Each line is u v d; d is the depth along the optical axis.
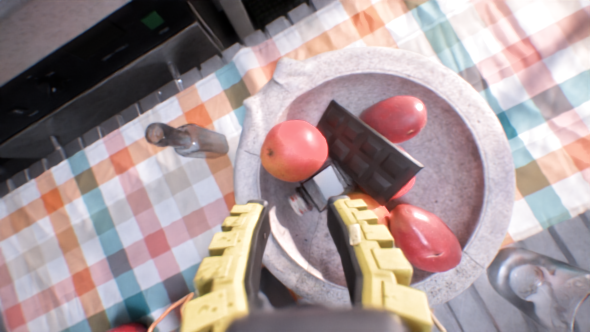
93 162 0.371
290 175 0.207
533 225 0.282
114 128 0.371
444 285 0.208
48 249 0.374
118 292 0.353
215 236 0.087
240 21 0.410
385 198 0.217
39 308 0.370
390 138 0.228
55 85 0.362
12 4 0.211
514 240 0.284
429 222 0.186
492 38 0.300
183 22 0.386
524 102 0.291
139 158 0.361
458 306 0.289
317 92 0.250
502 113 0.293
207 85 0.351
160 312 0.342
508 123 0.292
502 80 0.295
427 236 0.181
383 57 0.226
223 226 0.094
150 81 0.480
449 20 0.308
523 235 0.283
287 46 0.337
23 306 0.375
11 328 0.375
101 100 0.462
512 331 0.280
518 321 0.279
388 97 0.256
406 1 0.317
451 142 0.237
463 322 0.288
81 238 0.367
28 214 0.383
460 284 0.207
